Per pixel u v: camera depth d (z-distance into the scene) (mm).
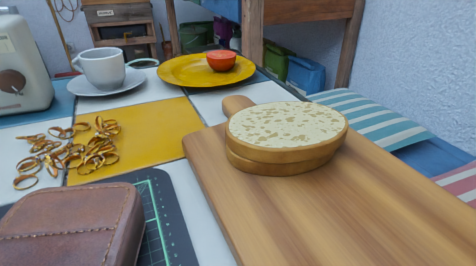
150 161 292
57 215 176
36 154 297
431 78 869
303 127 259
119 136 332
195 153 275
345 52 1095
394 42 958
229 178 244
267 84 476
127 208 182
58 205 183
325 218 208
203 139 297
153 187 255
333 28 1209
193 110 391
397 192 232
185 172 278
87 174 274
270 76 507
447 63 815
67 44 2132
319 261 178
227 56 497
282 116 277
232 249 193
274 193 229
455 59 793
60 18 2067
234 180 242
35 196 190
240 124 263
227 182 240
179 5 2384
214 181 241
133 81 464
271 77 503
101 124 348
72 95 430
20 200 187
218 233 216
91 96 427
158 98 424
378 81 1056
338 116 278
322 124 264
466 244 190
